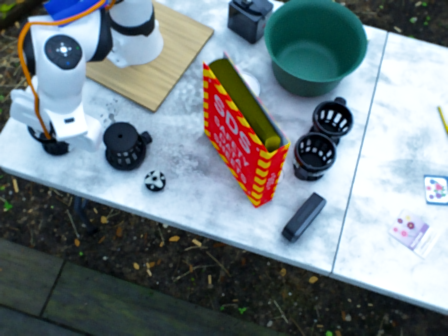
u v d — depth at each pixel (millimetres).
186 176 1305
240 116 1032
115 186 1286
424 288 1213
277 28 1386
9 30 2378
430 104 1426
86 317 1863
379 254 1242
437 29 2484
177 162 1321
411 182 1325
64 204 2040
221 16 1523
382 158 1350
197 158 1328
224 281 1939
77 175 1294
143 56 1406
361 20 2488
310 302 1921
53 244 1973
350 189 1313
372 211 1287
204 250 1985
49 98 986
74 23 998
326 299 1929
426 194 1311
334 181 1317
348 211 1285
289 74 1302
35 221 2006
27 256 1946
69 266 1936
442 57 1494
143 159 1297
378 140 1372
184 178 1303
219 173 1313
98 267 1945
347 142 1365
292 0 1367
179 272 1946
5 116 2184
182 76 1430
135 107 1382
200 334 1855
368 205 1294
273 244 1241
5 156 1307
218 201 1281
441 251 1252
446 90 1447
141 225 2017
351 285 1953
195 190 1291
